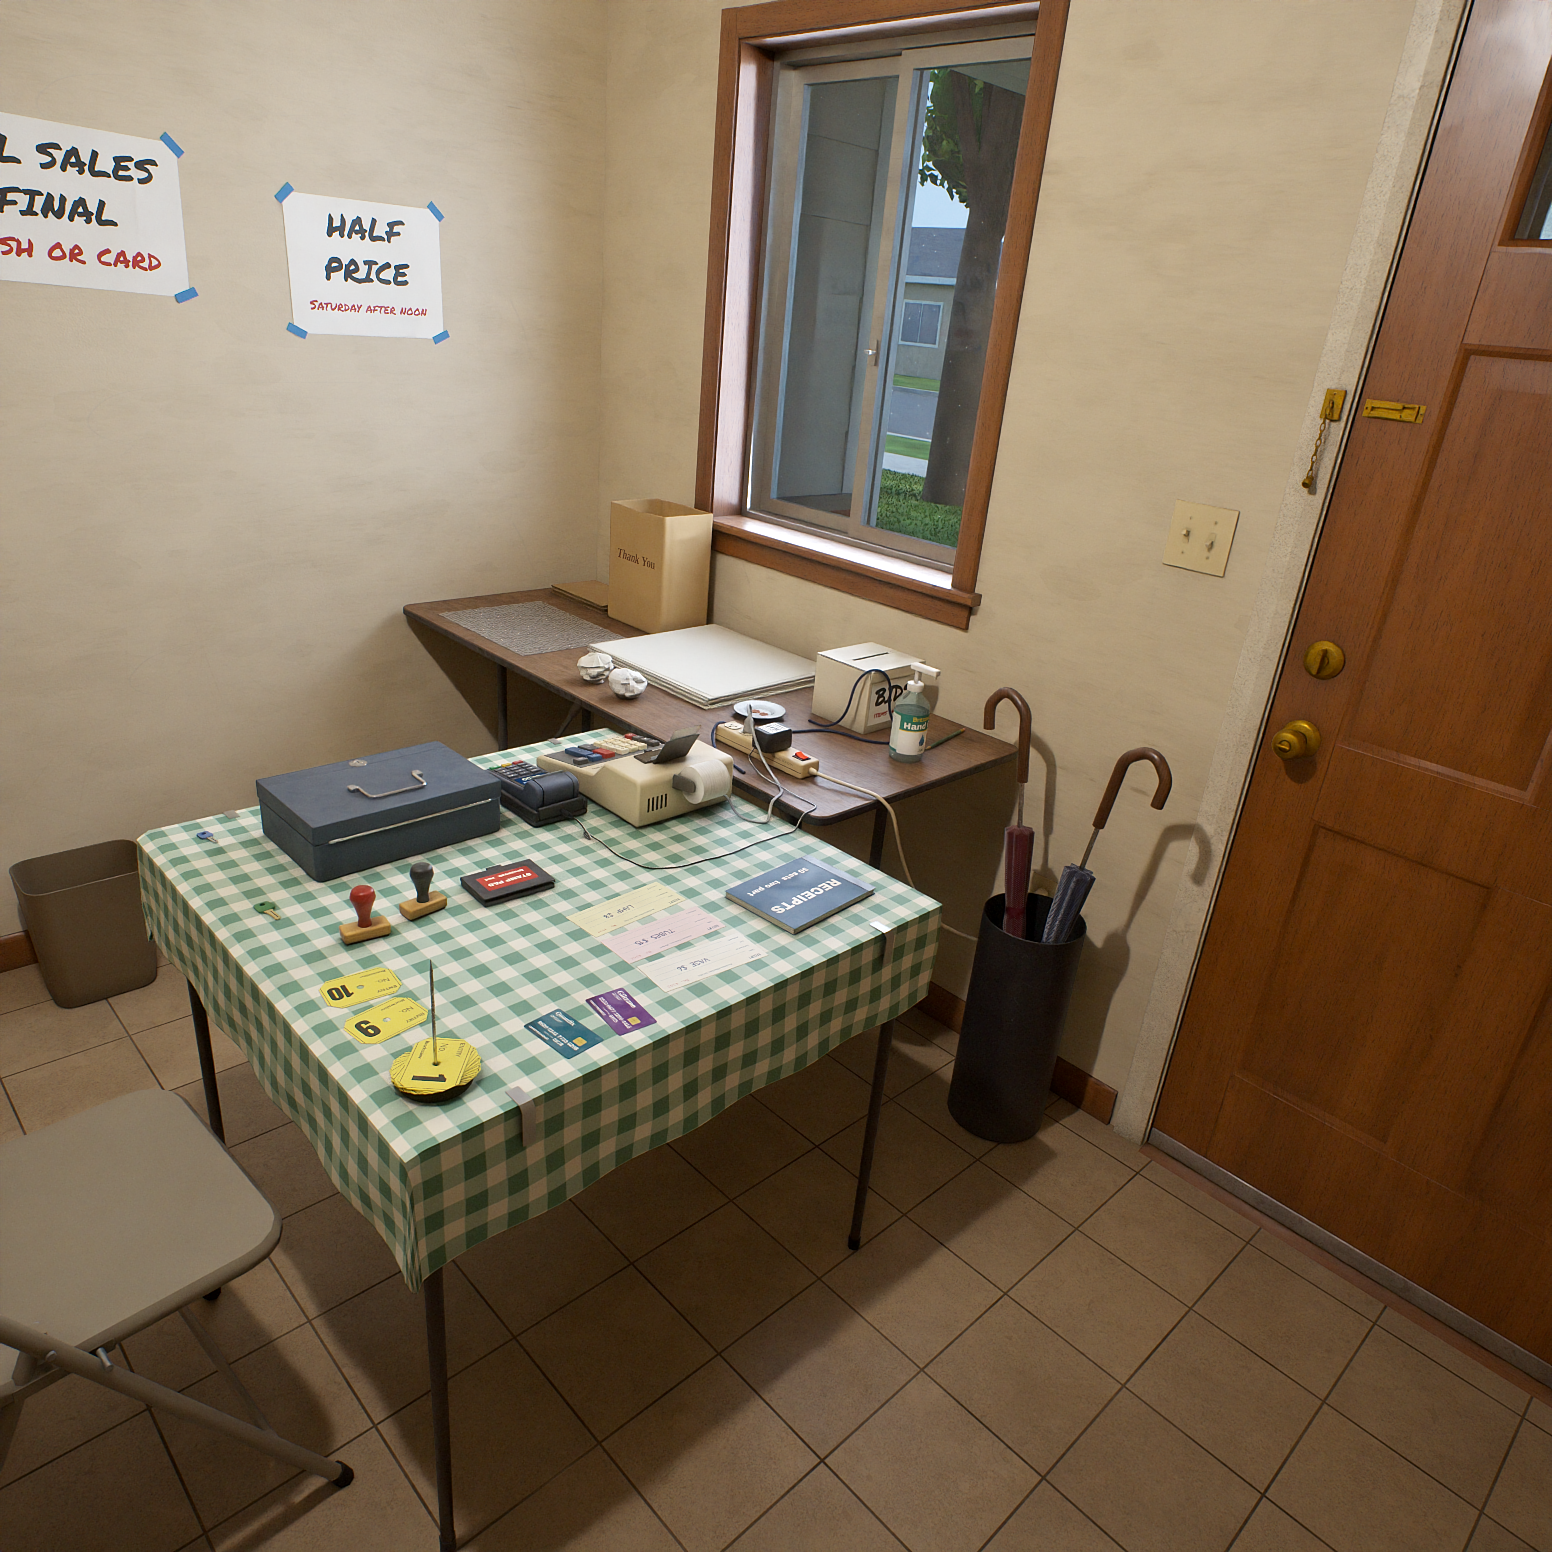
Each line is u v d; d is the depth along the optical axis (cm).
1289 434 175.0
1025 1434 164.0
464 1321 173.3
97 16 200.4
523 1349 169.6
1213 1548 150.8
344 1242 185.3
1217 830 197.3
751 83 243.2
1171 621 196.4
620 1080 127.1
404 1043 124.6
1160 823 206.9
